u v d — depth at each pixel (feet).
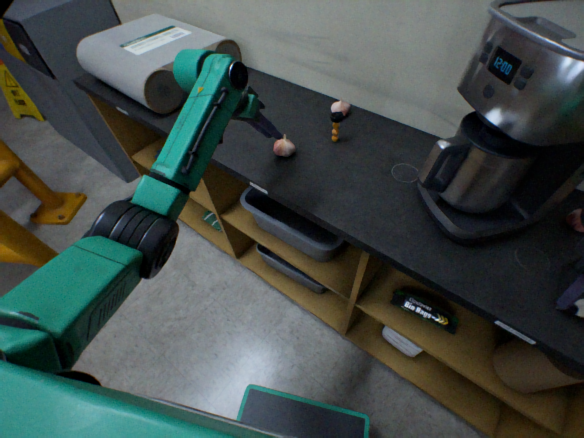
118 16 4.400
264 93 3.051
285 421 2.787
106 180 5.934
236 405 3.551
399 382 3.696
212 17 3.281
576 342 1.530
